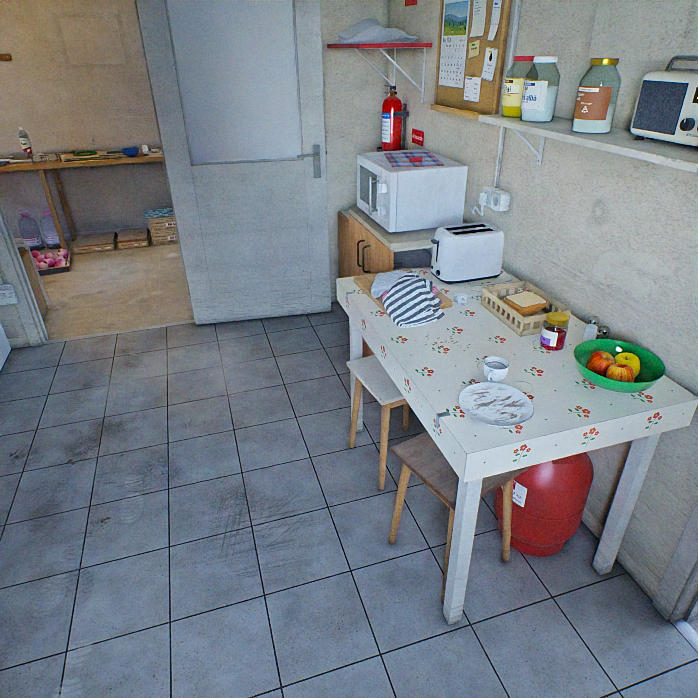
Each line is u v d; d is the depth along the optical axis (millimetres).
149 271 4220
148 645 1587
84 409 2624
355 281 2067
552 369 1519
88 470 2246
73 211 4814
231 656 1556
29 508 2065
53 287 3962
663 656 1541
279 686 1482
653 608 1671
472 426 1298
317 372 2894
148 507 2062
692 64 1274
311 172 3058
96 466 2268
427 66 2572
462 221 2358
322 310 3516
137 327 3382
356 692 1465
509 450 1251
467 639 1592
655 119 1245
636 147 1236
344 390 2741
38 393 2750
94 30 4232
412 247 2251
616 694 1453
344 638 1599
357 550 1876
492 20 1990
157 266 4314
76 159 4233
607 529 1701
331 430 2459
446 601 1613
